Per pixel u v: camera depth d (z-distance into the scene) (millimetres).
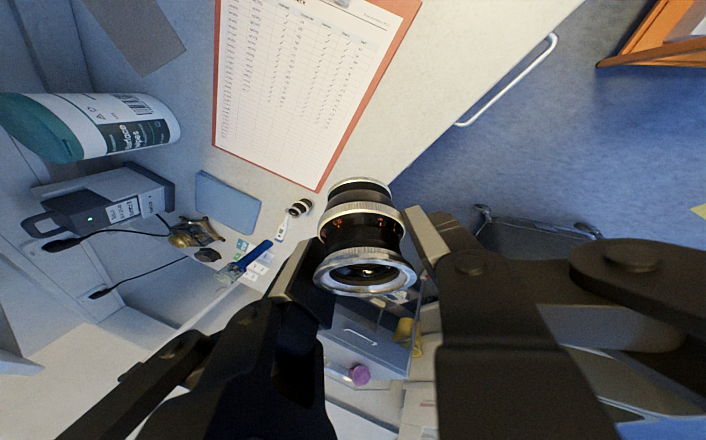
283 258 624
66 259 624
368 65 268
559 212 1141
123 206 497
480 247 52
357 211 74
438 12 225
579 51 768
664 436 2298
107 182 482
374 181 94
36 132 295
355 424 1201
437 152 1127
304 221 495
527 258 840
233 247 669
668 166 896
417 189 1295
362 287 79
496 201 1202
